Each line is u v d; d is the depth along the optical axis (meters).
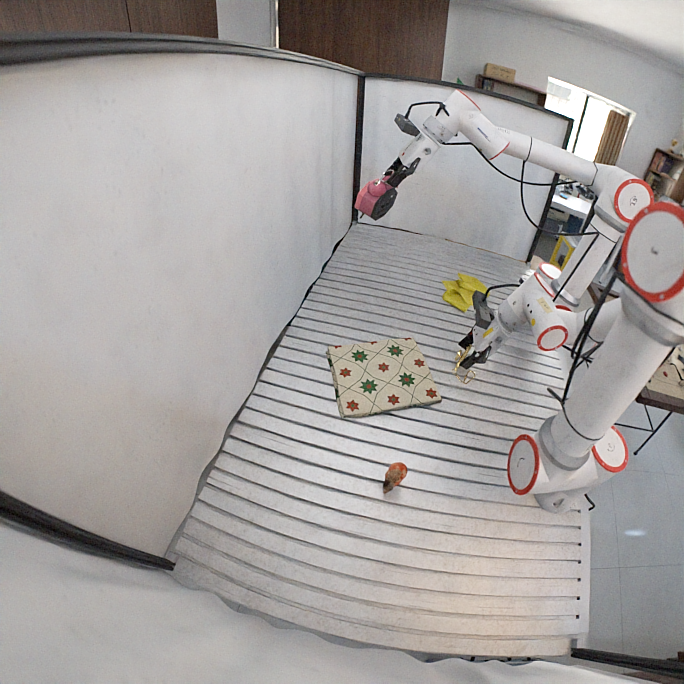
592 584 0.850
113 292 0.306
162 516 0.468
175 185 0.348
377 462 0.665
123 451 0.362
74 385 0.269
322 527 0.566
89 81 0.164
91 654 0.089
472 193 1.173
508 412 0.749
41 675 0.054
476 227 1.273
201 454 0.601
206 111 0.343
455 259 1.257
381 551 0.521
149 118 0.256
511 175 1.043
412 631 0.409
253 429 0.704
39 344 0.214
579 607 0.374
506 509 0.563
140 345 0.376
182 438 0.526
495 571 0.470
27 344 0.199
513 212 1.157
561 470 0.401
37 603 0.098
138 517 0.402
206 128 0.360
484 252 1.320
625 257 0.256
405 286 1.092
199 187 0.398
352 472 0.640
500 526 0.538
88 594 0.153
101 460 0.317
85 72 0.155
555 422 0.423
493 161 1.027
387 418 0.733
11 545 0.141
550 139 0.855
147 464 0.420
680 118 1.651
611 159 2.501
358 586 0.471
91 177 0.221
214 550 0.514
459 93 0.518
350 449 0.678
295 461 0.655
